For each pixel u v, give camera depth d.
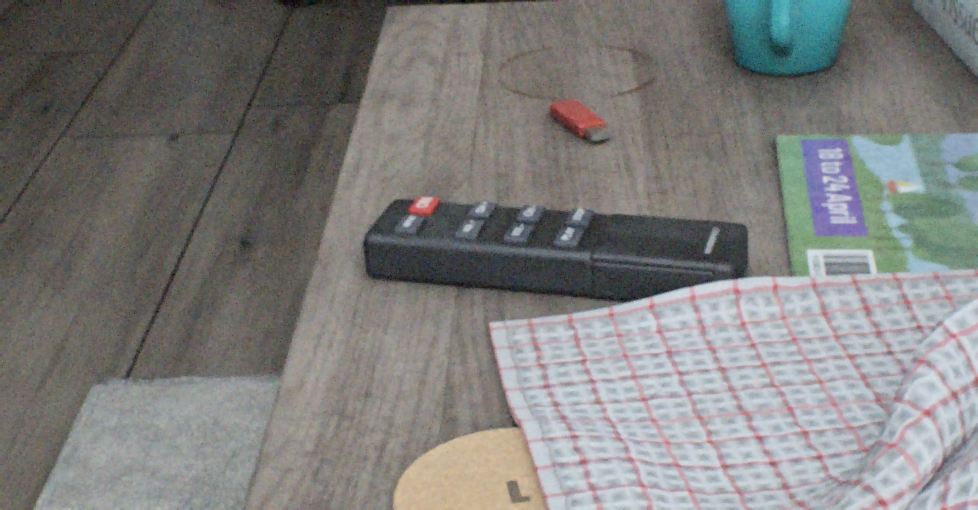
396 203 0.879
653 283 0.810
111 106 2.426
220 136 2.299
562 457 0.678
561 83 1.099
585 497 0.653
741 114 1.034
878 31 1.159
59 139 2.320
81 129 2.350
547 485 0.662
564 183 0.954
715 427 0.710
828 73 1.090
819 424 0.707
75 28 2.764
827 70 1.095
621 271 0.813
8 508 1.511
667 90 1.078
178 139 2.297
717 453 0.692
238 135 2.299
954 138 0.970
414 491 0.669
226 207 2.083
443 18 1.234
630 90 1.080
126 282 1.910
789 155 0.960
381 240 0.845
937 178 0.921
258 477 0.698
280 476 0.698
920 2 1.178
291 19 2.749
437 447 0.697
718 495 0.663
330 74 2.501
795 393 0.731
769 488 0.667
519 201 0.934
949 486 0.618
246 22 2.746
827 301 0.797
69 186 2.169
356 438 0.722
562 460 0.676
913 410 0.639
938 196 0.900
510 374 0.758
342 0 2.827
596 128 1.006
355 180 0.973
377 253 0.847
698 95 1.067
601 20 1.211
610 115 1.044
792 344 0.769
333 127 2.307
